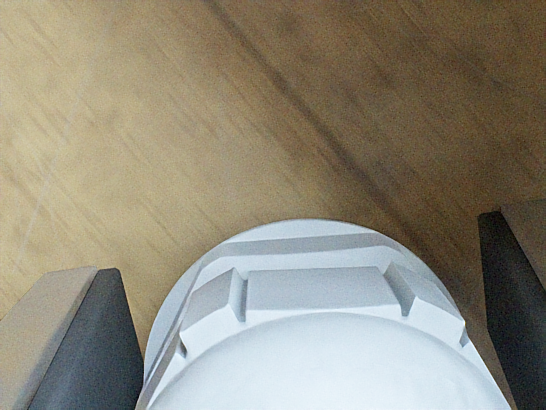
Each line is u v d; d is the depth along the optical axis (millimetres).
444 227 82
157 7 79
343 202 82
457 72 80
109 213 82
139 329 83
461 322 51
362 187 81
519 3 79
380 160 81
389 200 82
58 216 82
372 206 82
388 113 80
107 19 79
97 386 63
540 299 56
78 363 59
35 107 80
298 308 50
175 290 72
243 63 80
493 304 68
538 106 80
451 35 80
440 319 50
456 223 82
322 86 80
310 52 80
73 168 81
